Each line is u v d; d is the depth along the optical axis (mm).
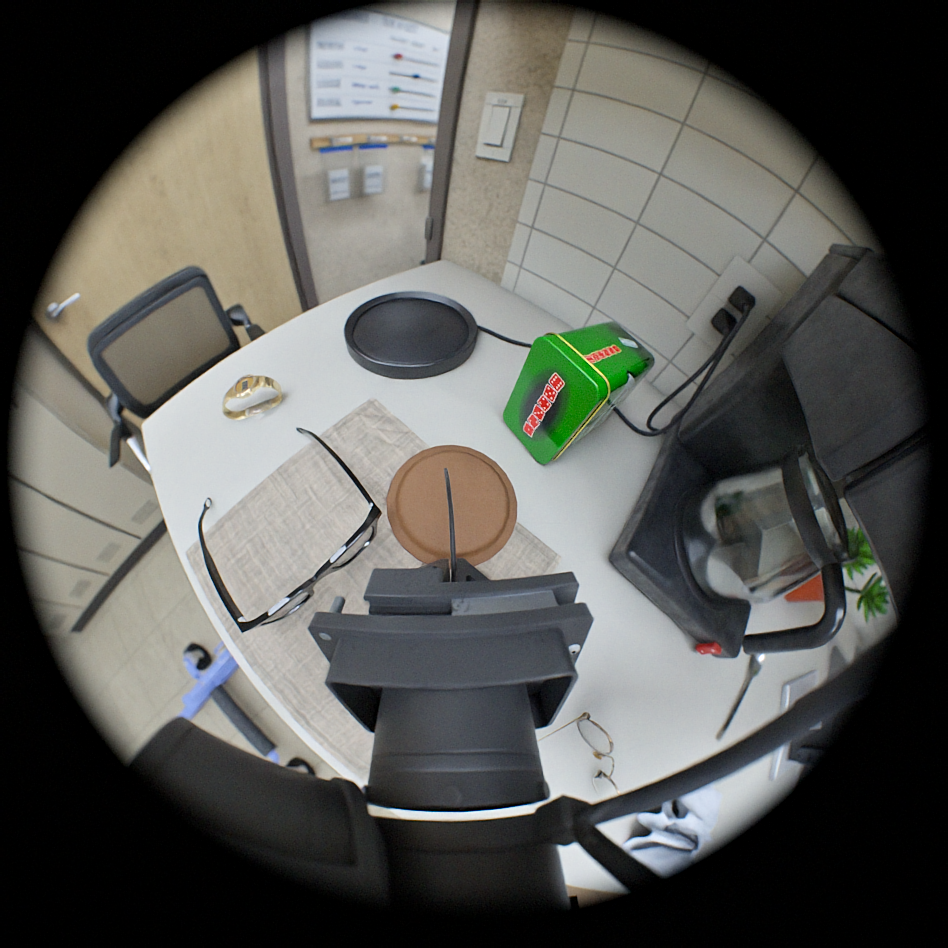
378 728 60
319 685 152
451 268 480
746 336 239
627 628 208
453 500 226
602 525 258
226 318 582
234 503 207
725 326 226
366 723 81
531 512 254
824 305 88
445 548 206
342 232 1111
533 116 212
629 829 95
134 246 352
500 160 292
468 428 290
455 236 450
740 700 161
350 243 1199
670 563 203
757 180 115
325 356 312
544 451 262
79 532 403
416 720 57
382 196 1097
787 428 167
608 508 269
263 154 497
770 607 228
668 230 231
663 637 205
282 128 476
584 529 253
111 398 394
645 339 356
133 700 407
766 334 173
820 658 181
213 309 539
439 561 148
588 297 375
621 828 97
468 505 226
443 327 346
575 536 248
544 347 203
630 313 346
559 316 433
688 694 174
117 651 485
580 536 249
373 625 82
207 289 497
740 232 171
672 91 97
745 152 102
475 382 325
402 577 105
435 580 104
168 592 732
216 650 626
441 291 425
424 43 418
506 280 449
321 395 282
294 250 948
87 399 418
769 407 175
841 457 58
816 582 185
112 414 401
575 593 101
